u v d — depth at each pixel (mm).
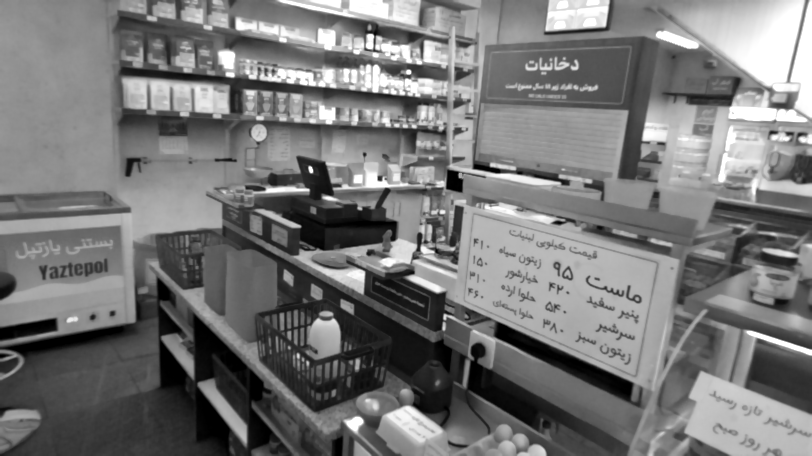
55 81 3288
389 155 5217
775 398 2229
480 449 1199
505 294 1351
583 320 1182
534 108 3521
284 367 1540
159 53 3488
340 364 1441
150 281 3572
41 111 3275
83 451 2208
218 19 3601
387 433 1193
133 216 3749
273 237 2306
